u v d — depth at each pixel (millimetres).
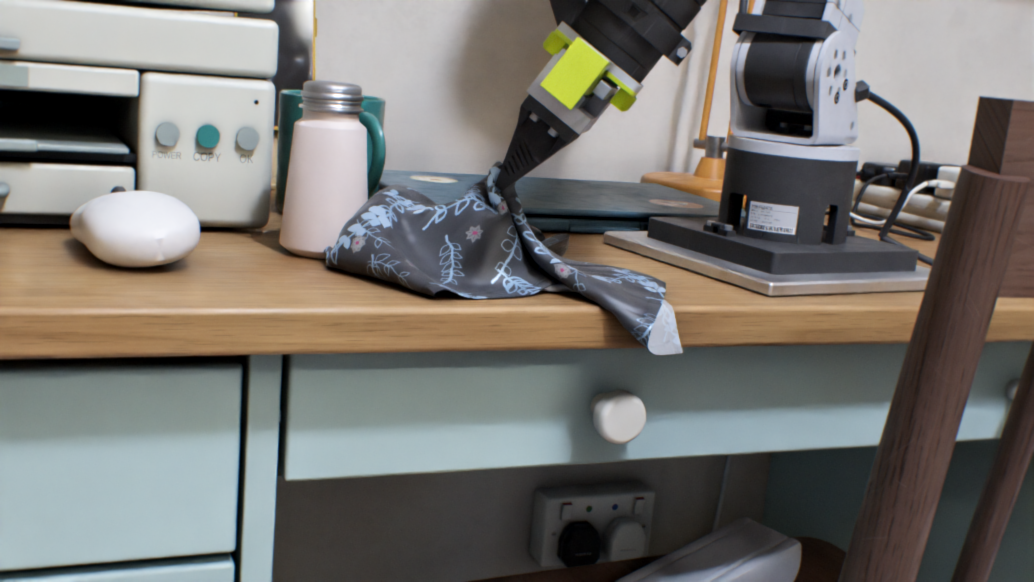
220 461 632
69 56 723
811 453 1384
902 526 477
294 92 913
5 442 587
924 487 471
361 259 677
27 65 714
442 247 698
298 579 1297
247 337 592
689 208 999
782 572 876
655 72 1316
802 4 799
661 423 736
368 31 1181
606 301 665
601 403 689
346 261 685
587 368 706
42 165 729
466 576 1379
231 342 590
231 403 627
